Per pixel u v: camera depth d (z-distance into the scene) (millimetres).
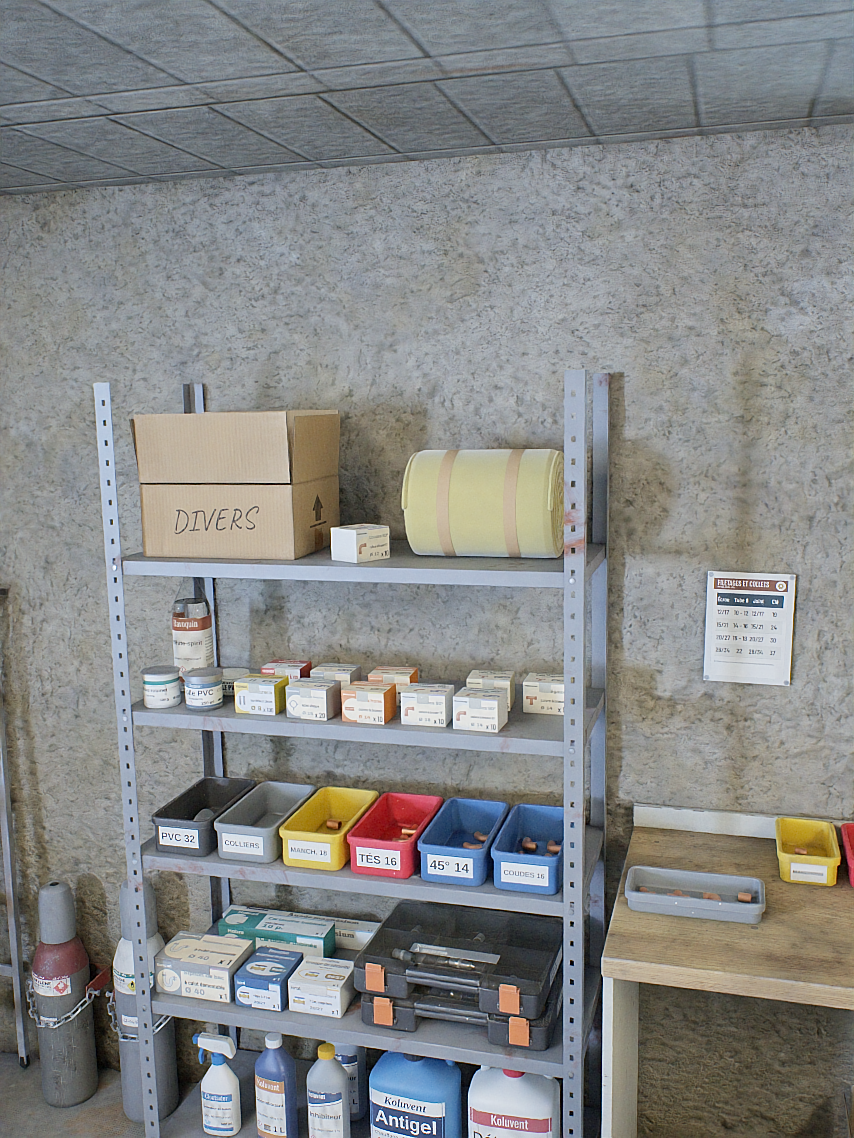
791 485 2200
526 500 2046
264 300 2467
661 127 2069
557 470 2079
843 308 2126
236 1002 2350
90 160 2248
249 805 2442
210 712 2248
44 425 2678
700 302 2198
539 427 2328
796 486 2200
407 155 2264
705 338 2205
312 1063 2734
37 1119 2756
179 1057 2874
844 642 2226
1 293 2642
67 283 2595
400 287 2375
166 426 2190
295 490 2165
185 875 2775
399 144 2163
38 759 2846
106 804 2805
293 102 1840
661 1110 2508
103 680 2752
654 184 2188
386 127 2024
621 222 2214
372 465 2451
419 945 2312
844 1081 2376
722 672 2297
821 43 1584
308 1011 2314
